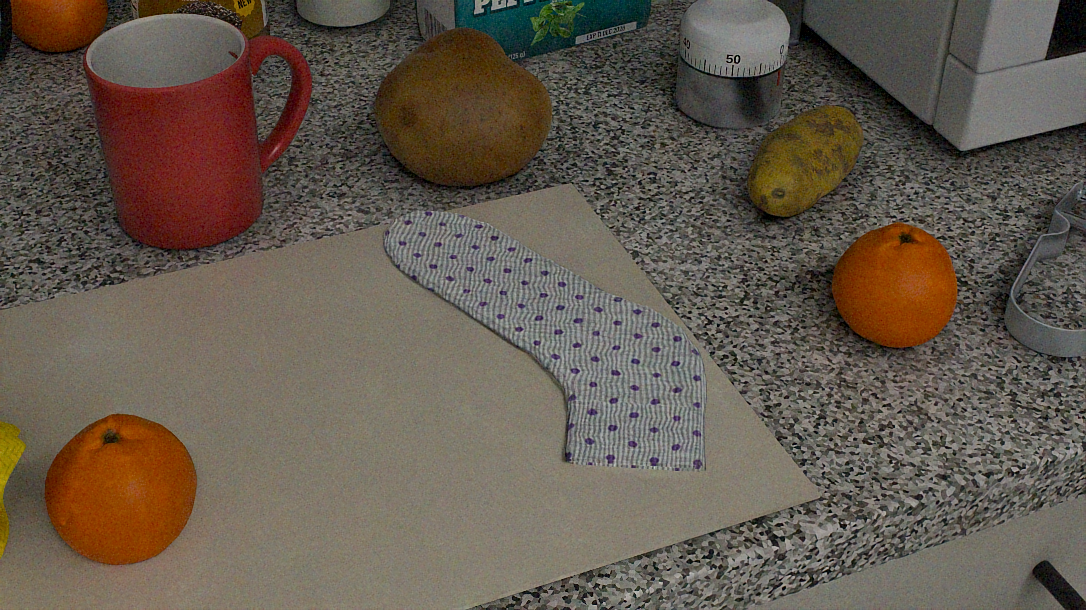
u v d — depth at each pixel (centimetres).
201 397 65.9
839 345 69.8
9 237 76.0
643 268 74.5
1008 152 83.7
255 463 62.6
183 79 77.2
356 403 65.7
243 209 75.4
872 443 64.5
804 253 75.7
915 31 82.1
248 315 70.7
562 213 77.8
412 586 57.3
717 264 74.9
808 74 90.7
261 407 65.5
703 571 58.6
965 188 80.7
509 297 71.4
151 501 55.7
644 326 69.7
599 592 57.6
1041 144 84.4
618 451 62.9
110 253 75.0
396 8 97.1
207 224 74.3
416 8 93.0
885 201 79.6
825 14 90.3
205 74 76.9
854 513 61.1
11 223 77.0
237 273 73.3
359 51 92.4
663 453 62.9
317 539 59.2
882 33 85.1
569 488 61.7
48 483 56.6
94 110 72.0
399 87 77.0
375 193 79.7
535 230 76.6
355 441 63.8
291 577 57.6
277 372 67.4
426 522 60.0
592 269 73.9
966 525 64.2
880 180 81.2
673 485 61.9
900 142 84.4
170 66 76.6
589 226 76.9
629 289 72.6
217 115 71.2
